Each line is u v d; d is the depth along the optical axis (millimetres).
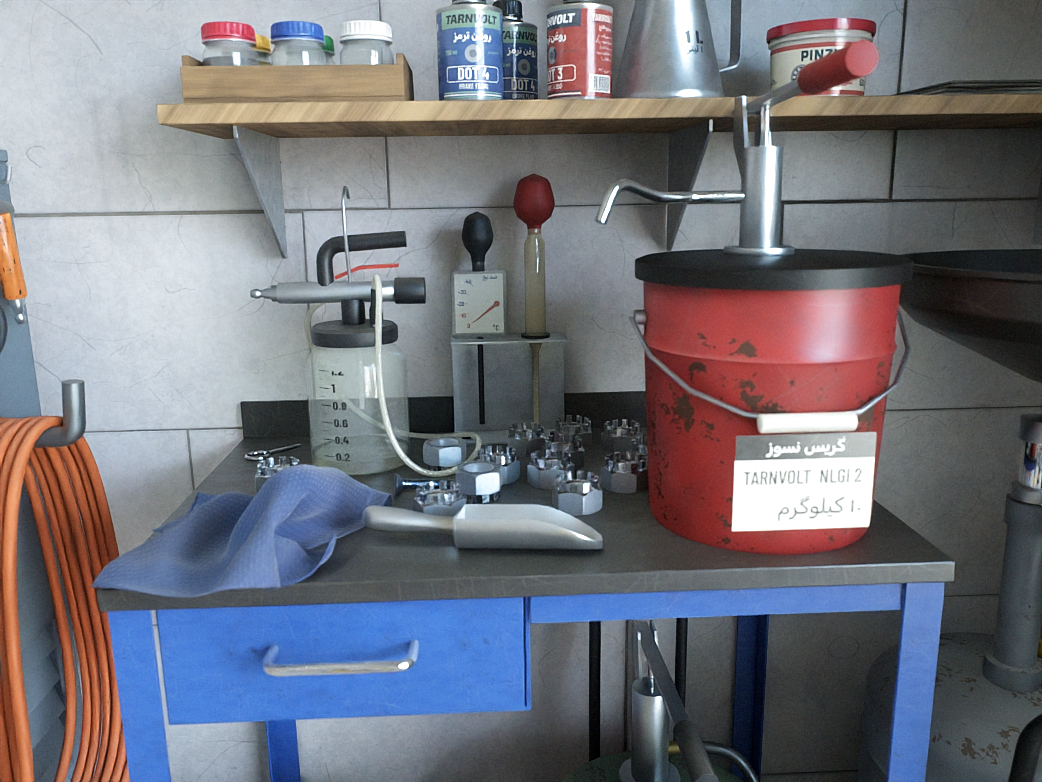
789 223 1138
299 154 1090
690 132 988
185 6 1046
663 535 800
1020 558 961
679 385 761
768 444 716
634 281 1146
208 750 1271
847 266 687
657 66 921
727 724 1301
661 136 1105
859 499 731
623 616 744
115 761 1076
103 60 1055
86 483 999
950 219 1146
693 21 921
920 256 998
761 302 699
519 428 1160
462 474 888
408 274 1130
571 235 1129
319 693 743
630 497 902
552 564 741
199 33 1053
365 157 1094
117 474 1171
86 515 1014
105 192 1089
